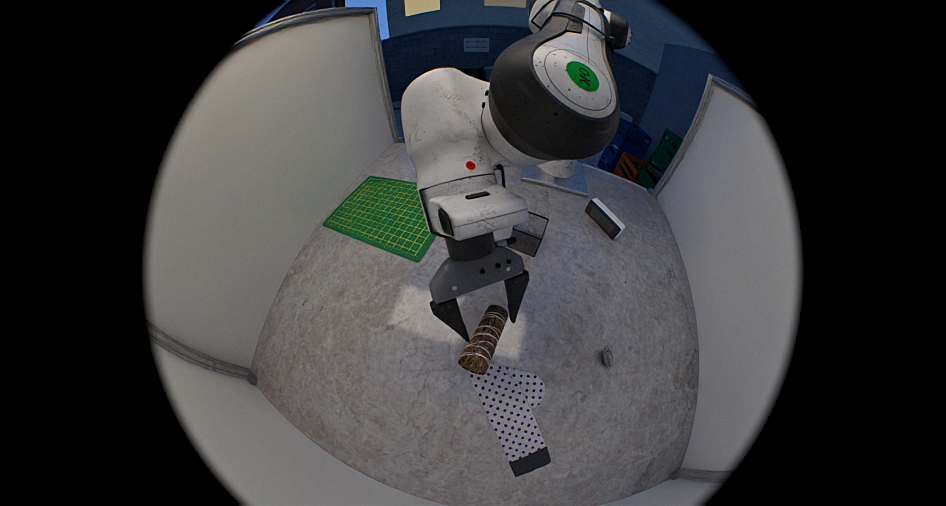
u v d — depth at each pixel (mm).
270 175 330
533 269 492
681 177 494
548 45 60
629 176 1404
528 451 283
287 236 463
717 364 232
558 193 648
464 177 166
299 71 216
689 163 421
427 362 384
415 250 519
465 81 140
